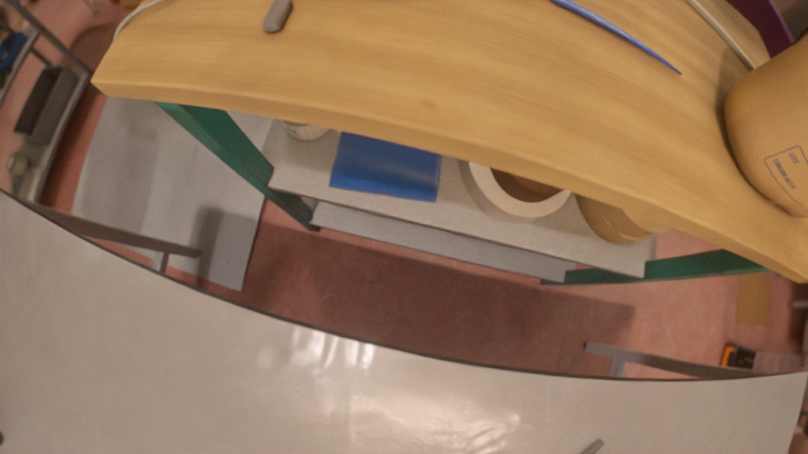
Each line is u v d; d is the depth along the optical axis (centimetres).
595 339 102.2
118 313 19.7
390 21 19.9
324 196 53.9
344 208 88.3
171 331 20.0
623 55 21.5
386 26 19.8
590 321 103.3
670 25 23.8
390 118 18.4
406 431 20.2
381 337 97.7
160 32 18.8
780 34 47.8
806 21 64.4
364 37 19.5
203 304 20.7
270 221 101.8
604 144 19.4
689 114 21.1
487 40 20.2
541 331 101.5
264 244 100.3
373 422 20.1
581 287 105.4
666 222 21.2
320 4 19.9
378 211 54.1
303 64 18.8
